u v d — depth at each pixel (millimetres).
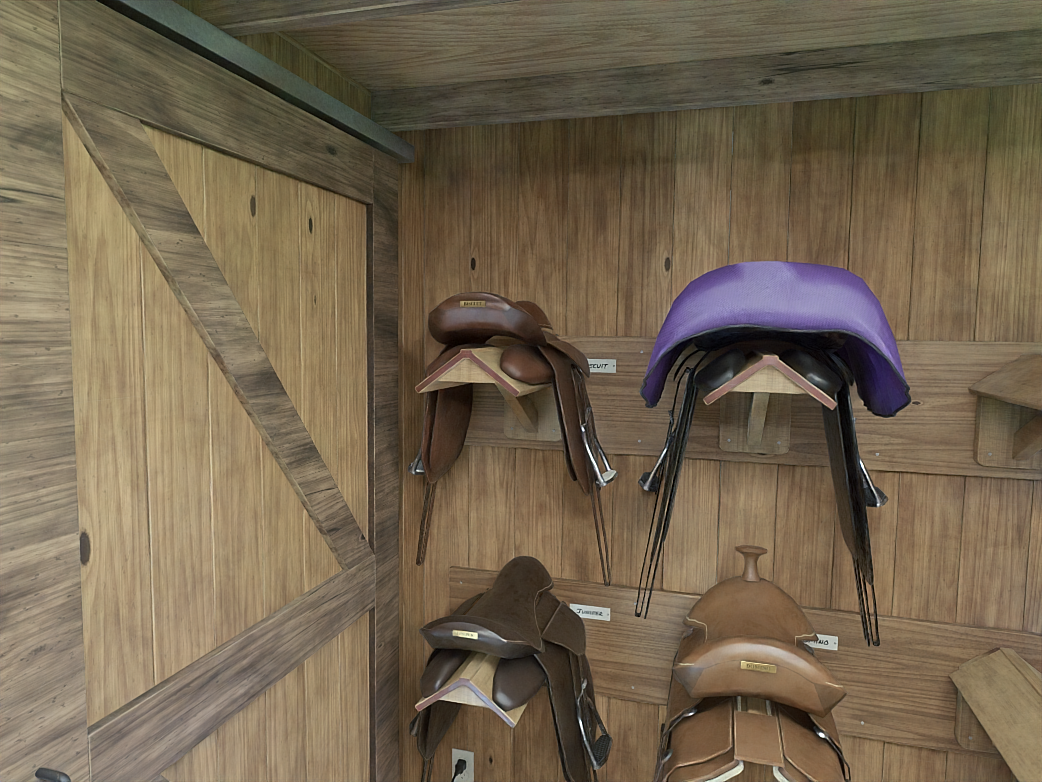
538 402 1912
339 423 1547
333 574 1545
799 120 1725
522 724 2059
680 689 1499
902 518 1728
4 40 789
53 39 845
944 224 1654
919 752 1758
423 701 1495
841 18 1276
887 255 1692
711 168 1791
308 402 1428
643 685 1920
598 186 1876
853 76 1400
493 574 2021
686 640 1737
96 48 903
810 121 1718
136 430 1011
